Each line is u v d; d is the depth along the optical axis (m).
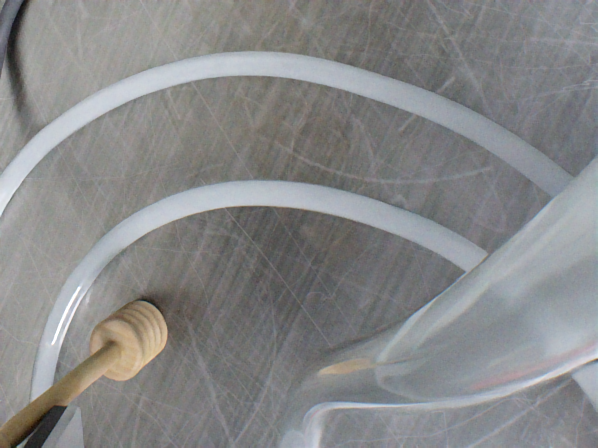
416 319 0.066
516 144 0.226
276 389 0.262
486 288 0.053
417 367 0.065
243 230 0.269
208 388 0.273
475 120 0.231
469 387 0.059
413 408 0.074
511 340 0.051
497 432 0.234
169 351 0.279
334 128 0.257
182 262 0.278
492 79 0.237
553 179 0.222
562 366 0.050
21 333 0.306
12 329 0.308
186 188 0.278
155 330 0.272
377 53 0.252
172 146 0.281
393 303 0.247
